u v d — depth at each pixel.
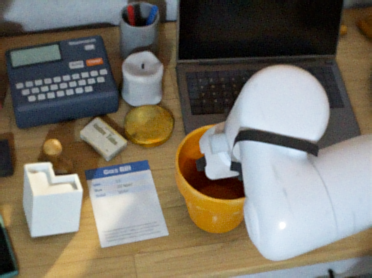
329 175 0.557
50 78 1.220
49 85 1.212
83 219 1.119
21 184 1.152
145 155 1.204
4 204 1.126
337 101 1.286
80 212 1.127
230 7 1.262
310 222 0.550
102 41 1.288
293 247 0.558
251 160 0.570
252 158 0.569
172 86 1.303
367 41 1.412
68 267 1.065
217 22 1.276
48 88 1.208
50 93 1.199
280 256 0.565
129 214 1.129
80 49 1.269
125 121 1.229
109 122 1.243
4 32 1.363
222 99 1.273
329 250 1.111
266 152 0.561
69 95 1.201
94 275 1.060
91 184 1.160
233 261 1.090
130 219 1.124
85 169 1.178
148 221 1.124
